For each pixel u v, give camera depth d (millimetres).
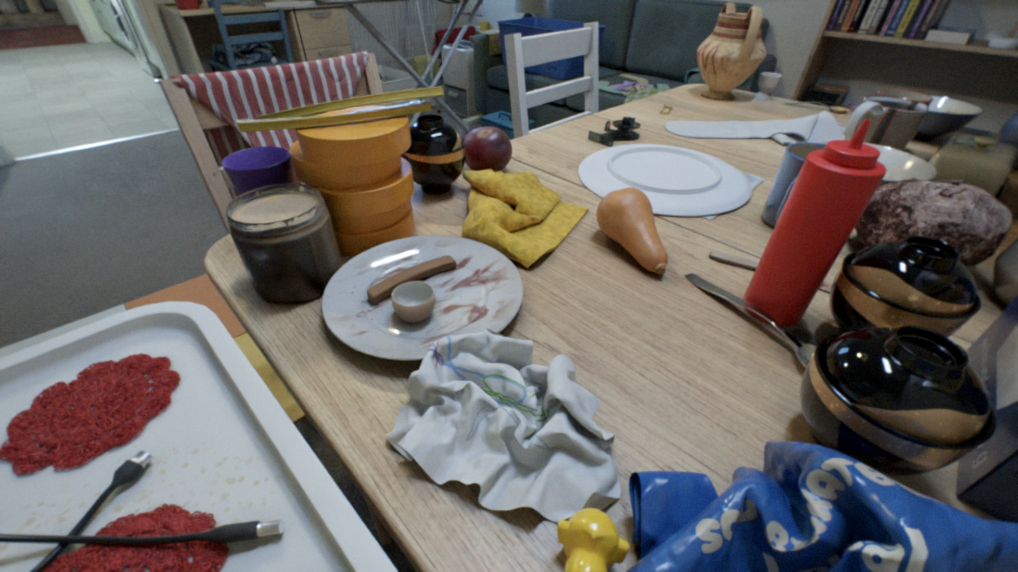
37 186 2332
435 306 439
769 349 405
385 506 289
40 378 355
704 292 472
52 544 257
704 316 441
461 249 508
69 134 2970
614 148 778
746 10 2172
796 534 231
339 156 443
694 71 2034
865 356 274
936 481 306
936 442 249
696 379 376
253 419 325
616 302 457
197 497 280
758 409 352
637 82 2441
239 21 2457
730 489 239
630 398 360
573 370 356
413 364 387
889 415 258
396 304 400
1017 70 1802
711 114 992
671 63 2510
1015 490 270
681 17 2378
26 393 343
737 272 501
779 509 233
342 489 1050
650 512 259
